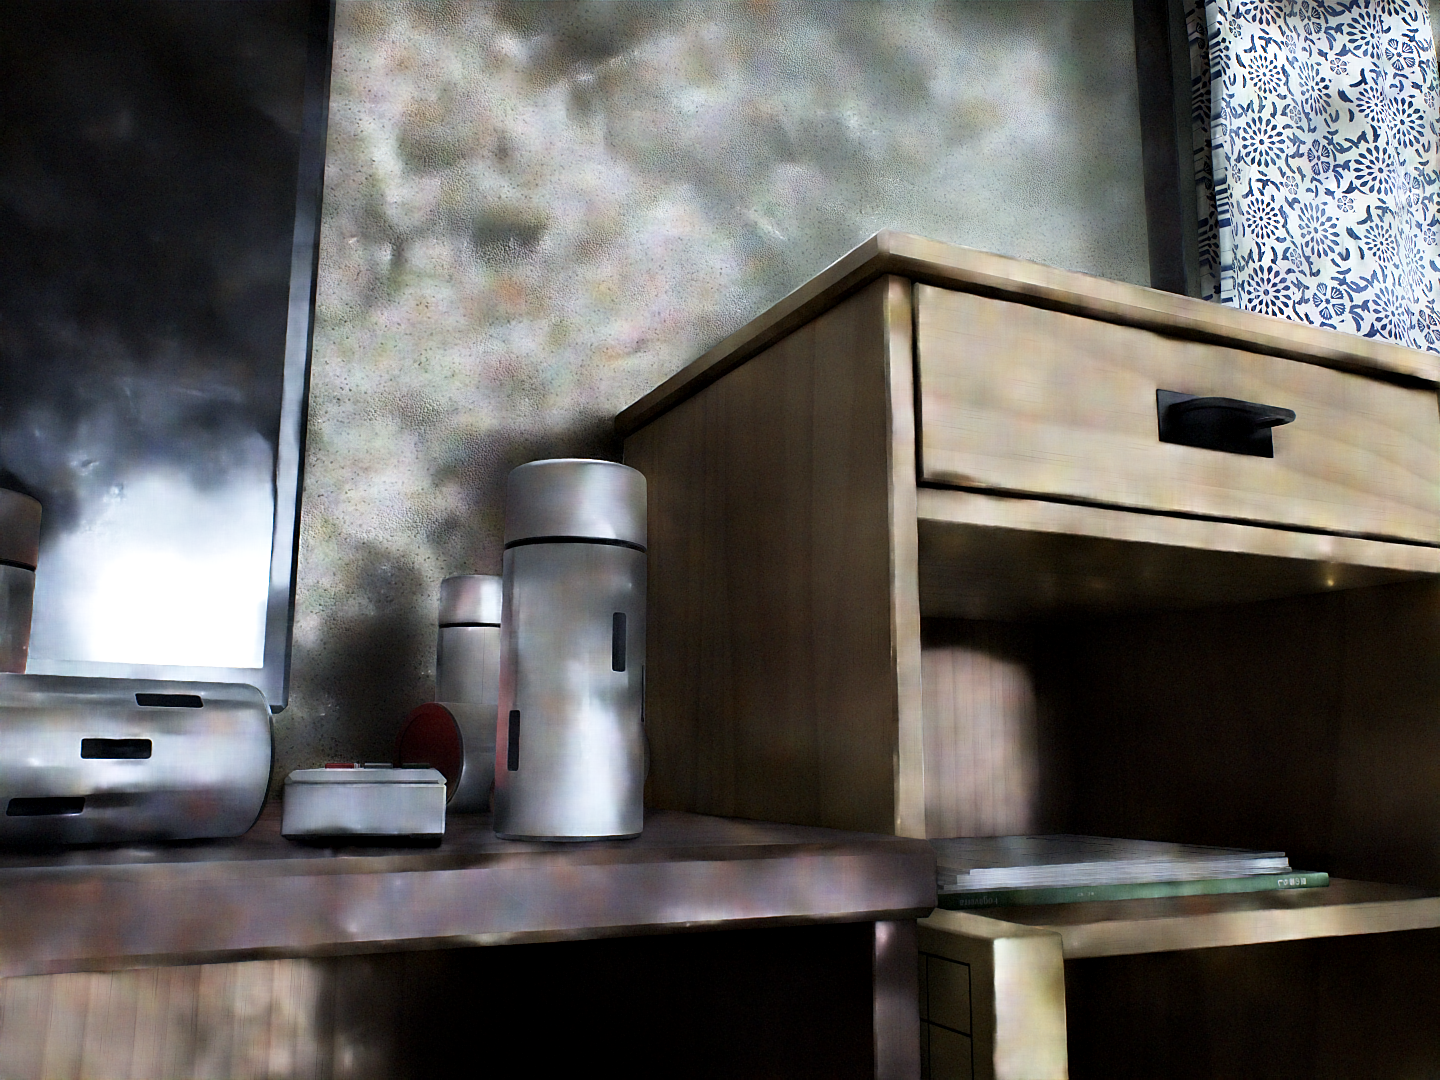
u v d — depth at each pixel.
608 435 0.888
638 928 0.345
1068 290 0.593
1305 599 0.800
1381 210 1.153
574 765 0.378
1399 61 1.234
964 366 0.569
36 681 0.346
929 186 1.062
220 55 0.585
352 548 0.795
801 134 1.010
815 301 0.603
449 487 0.830
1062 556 0.650
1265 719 0.821
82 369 0.531
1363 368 0.695
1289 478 0.656
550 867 0.336
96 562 0.522
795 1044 0.424
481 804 0.537
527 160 0.896
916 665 0.530
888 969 0.386
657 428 0.801
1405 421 0.708
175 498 0.544
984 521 0.564
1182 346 0.636
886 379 0.550
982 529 0.573
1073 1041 0.939
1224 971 0.834
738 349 0.679
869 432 0.559
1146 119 1.095
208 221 0.570
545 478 0.397
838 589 0.572
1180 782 0.883
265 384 0.573
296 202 0.595
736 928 0.361
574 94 0.922
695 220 0.951
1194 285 1.191
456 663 0.655
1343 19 1.193
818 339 0.610
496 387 0.856
